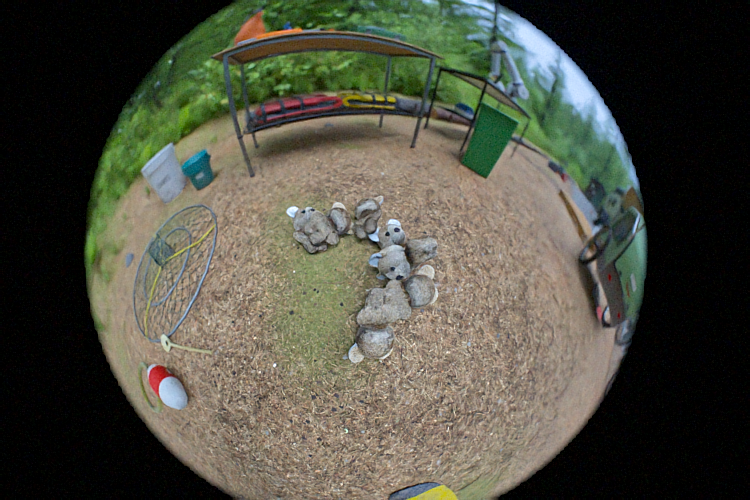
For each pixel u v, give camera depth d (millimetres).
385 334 333
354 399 309
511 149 2102
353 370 352
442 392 320
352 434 250
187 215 569
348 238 570
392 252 416
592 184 4354
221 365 293
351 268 509
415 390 327
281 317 406
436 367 362
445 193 779
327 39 379
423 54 480
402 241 494
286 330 389
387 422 275
